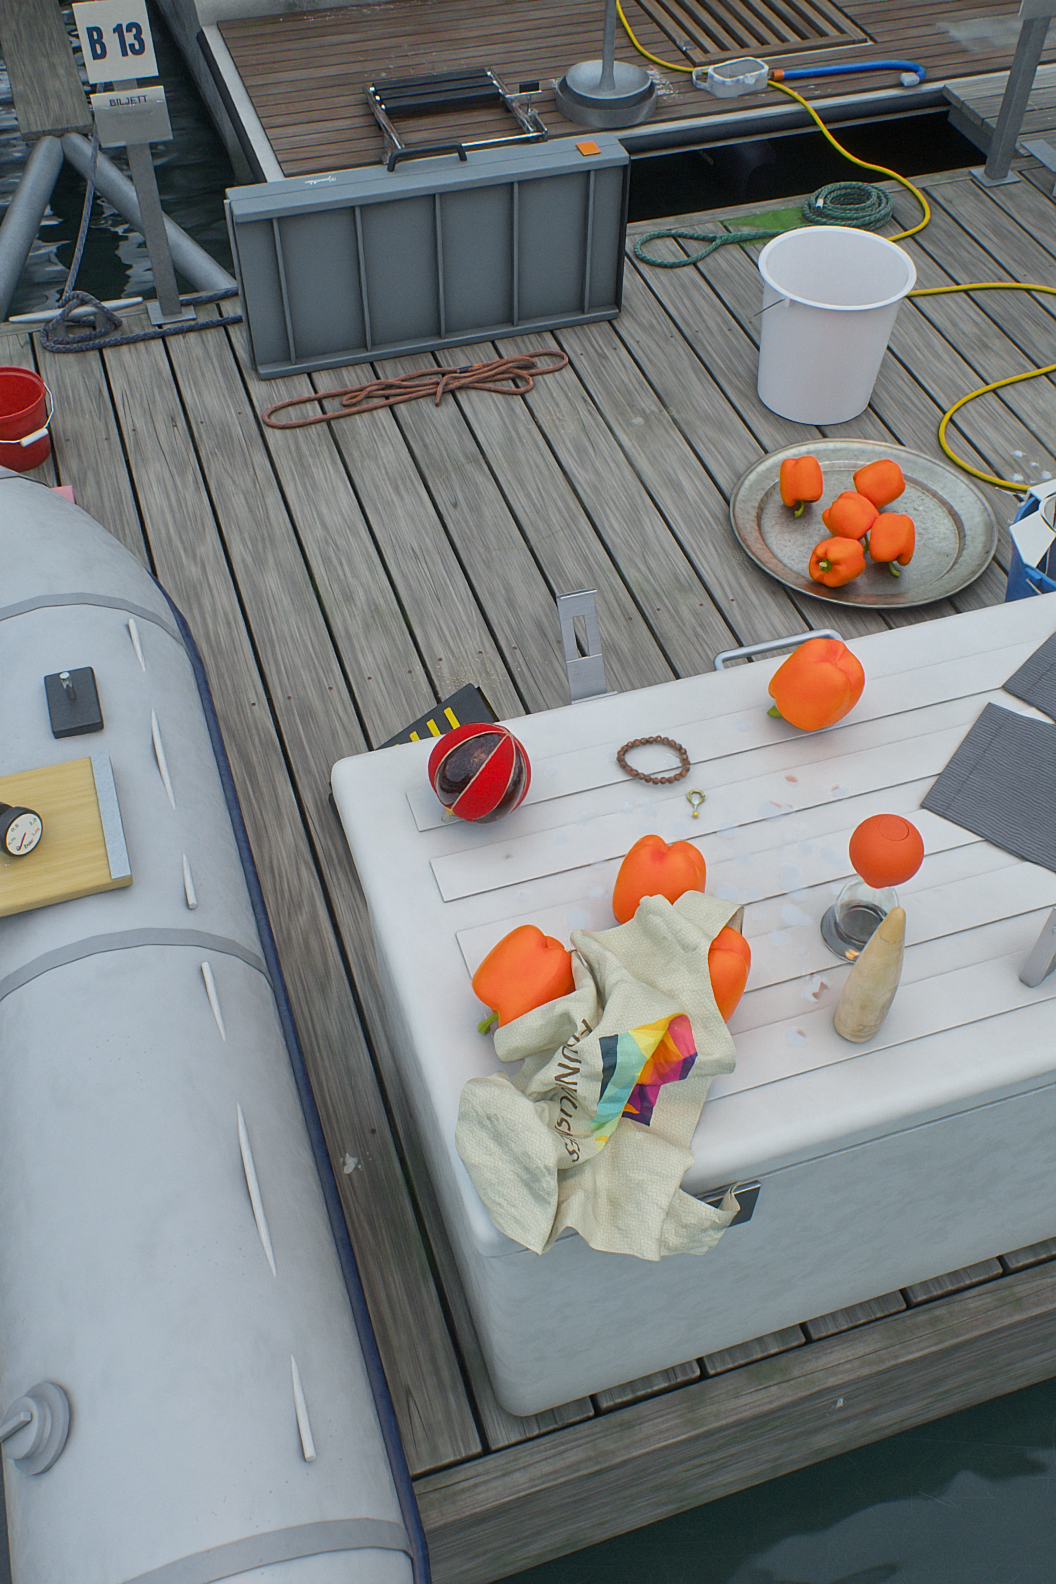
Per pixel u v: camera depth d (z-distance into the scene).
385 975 1.525
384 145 3.389
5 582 1.885
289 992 1.873
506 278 2.795
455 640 2.305
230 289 2.949
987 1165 1.348
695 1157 1.127
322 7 3.891
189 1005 1.491
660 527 2.492
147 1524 1.157
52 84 3.761
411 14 3.869
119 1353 1.244
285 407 2.711
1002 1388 1.867
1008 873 1.306
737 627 2.331
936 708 1.444
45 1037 1.455
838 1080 1.170
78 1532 1.172
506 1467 1.500
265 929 1.717
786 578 2.377
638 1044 1.077
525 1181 1.063
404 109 3.445
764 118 3.543
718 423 2.691
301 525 2.488
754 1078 1.167
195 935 1.558
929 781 1.381
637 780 1.378
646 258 3.051
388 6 3.900
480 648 2.294
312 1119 1.556
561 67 3.669
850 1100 1.159
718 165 4.169
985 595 2.386
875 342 2.564
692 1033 1.122
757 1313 1.482
